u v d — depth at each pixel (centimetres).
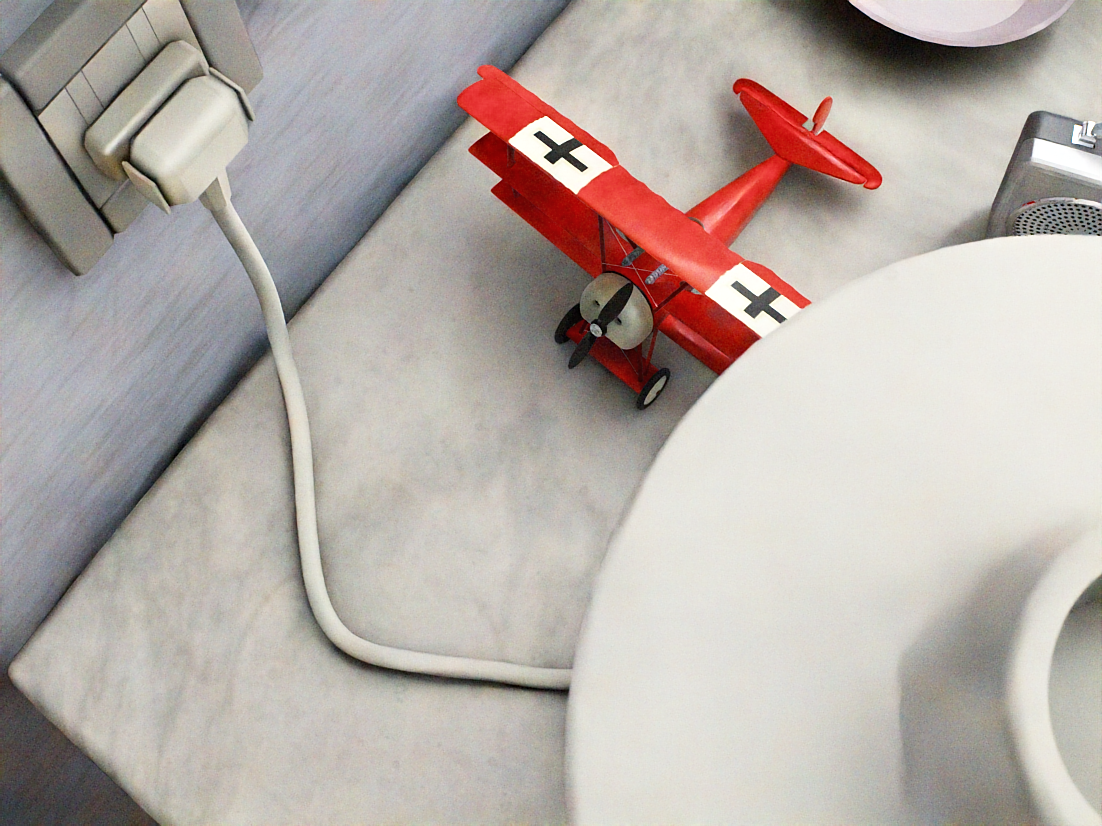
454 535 44.8
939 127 48.9
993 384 21.5
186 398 48.7
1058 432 21.0
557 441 45.7
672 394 46.1
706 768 19.9
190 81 34.3
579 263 45.1
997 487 20.6
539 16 54.5
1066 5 47.8
